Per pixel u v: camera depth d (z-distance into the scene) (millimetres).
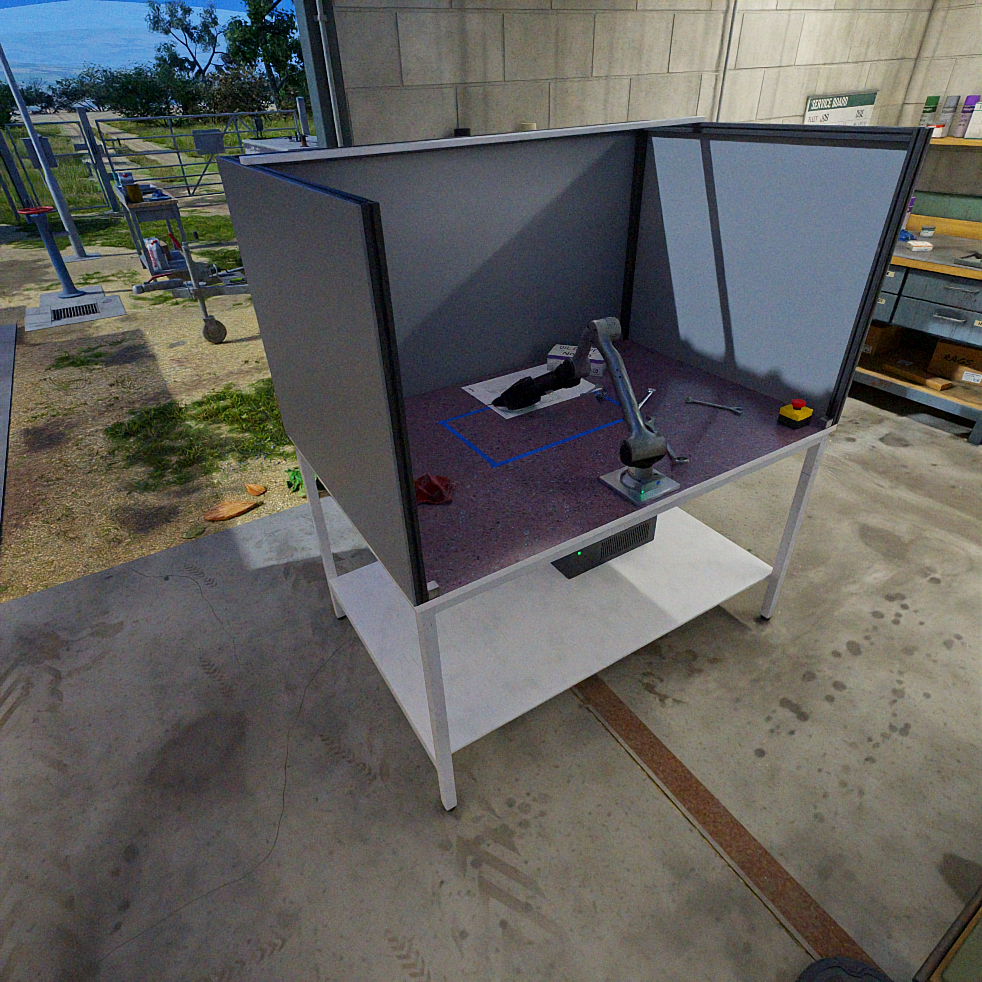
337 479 1602
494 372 2405
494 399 2158
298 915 1636
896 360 4035
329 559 2351
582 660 2019
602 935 1572
